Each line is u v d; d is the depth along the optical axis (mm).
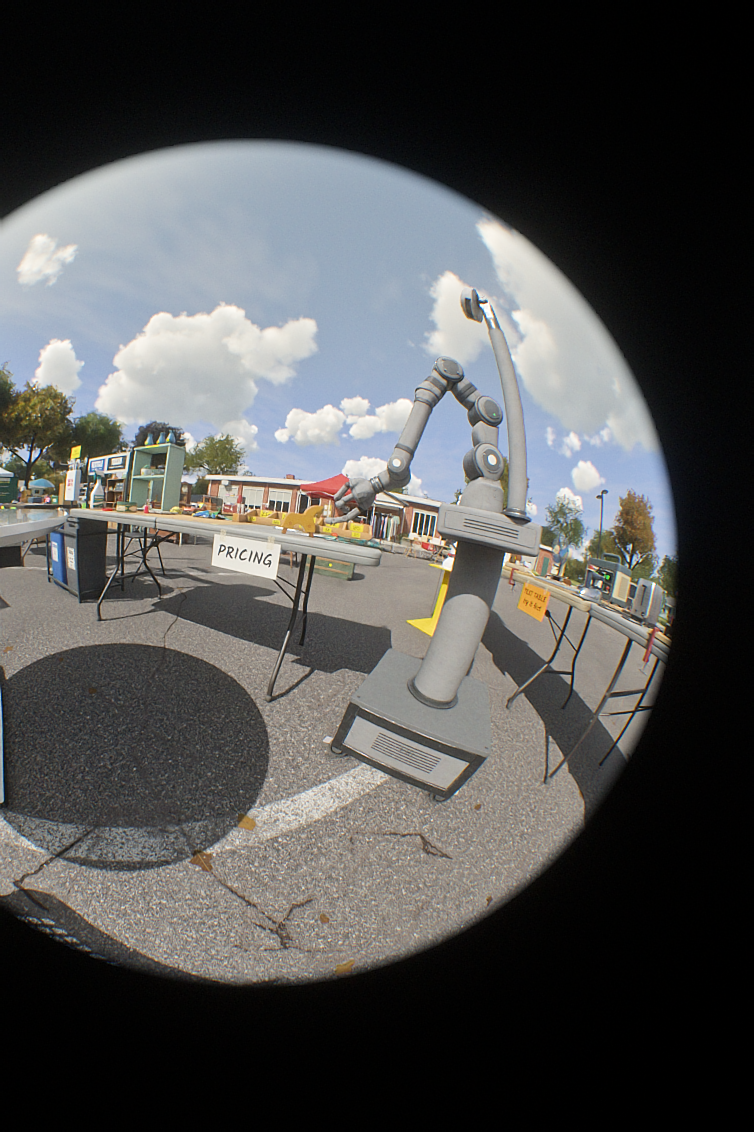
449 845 239
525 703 754
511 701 765
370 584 3516
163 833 376
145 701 903
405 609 2490
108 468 1974
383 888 182
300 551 817
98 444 28099
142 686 992
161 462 41525
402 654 939
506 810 240
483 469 490
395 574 4635
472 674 1178
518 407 291
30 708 639
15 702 626
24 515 480
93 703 804
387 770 559
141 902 145
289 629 1098
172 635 1503
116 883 178
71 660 1024
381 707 616
